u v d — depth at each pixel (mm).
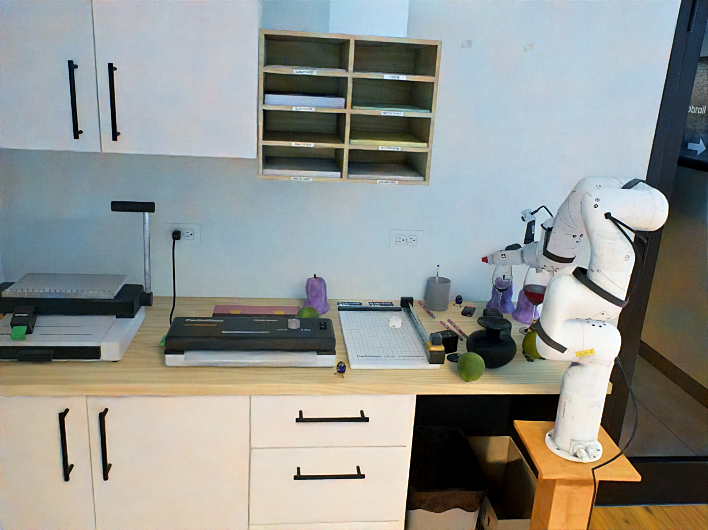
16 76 1534
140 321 1817
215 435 1596
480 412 2315
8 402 1510
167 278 2076
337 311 2019
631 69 2033
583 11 1963
